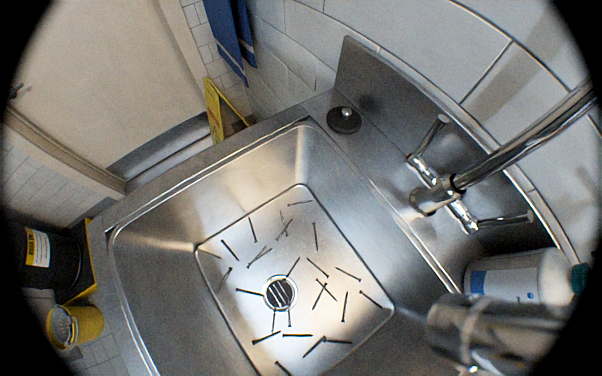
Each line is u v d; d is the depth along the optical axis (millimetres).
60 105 574
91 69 592
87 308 733
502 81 146
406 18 199
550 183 136
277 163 410
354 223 411
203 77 850
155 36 696
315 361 377
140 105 903
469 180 183
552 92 104
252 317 422
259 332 406
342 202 410
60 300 699
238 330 405
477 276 203
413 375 218
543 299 104
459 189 202
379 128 344
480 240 249
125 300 201
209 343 301
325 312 433
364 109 351
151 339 195
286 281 466
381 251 361
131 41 639
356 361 342
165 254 362
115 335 175
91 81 627
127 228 259
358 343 397
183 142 1318
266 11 459
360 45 275
